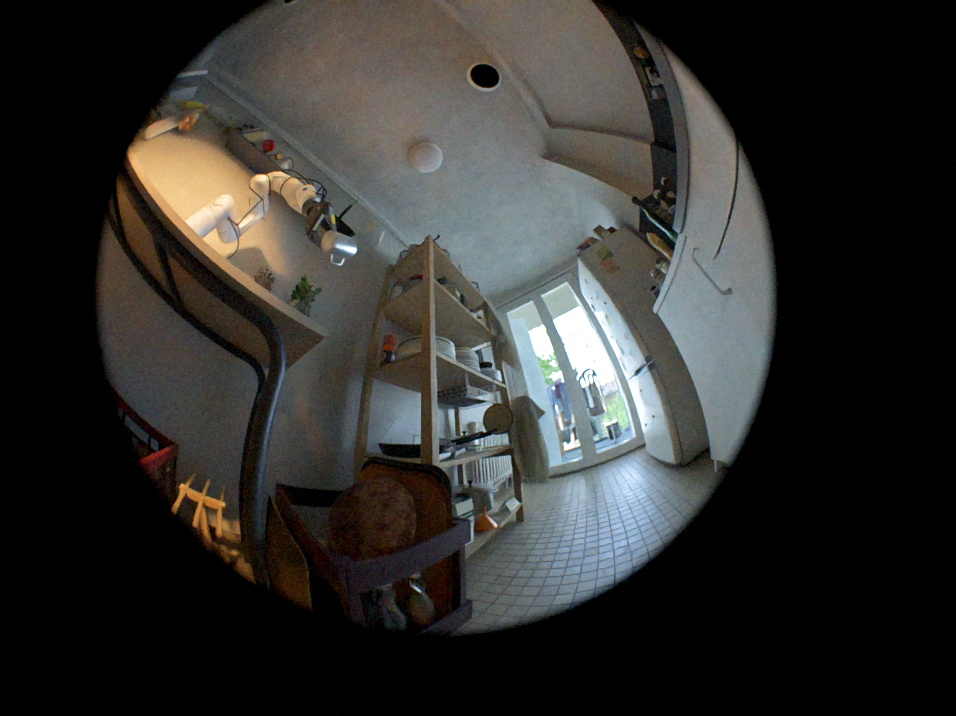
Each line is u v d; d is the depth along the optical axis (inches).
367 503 8.51
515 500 21.61
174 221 3.32
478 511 20.12
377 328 38.13
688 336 10.27
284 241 29.66
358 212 56.03
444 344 29.46
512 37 14.81
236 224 13.58
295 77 23.39
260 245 24.62
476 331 49.42
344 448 21.78
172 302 7.48
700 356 7.38
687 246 7.99
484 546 12.02
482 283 102.57
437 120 46.00
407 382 34.49
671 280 12.61
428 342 25.76
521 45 16.25
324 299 33.40
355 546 4.58
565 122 33.69
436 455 15.82
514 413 36.63
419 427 36.21
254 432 5.36
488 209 71.71
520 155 53.99
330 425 22.47
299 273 30.58
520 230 78.49
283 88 25.02
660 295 16.06
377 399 32.36
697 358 8.00
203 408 8.31
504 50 21.85
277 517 4.61
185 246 4.68
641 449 23.08
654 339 21.97
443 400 28.88
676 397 12.64
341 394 27.14
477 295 60.12
